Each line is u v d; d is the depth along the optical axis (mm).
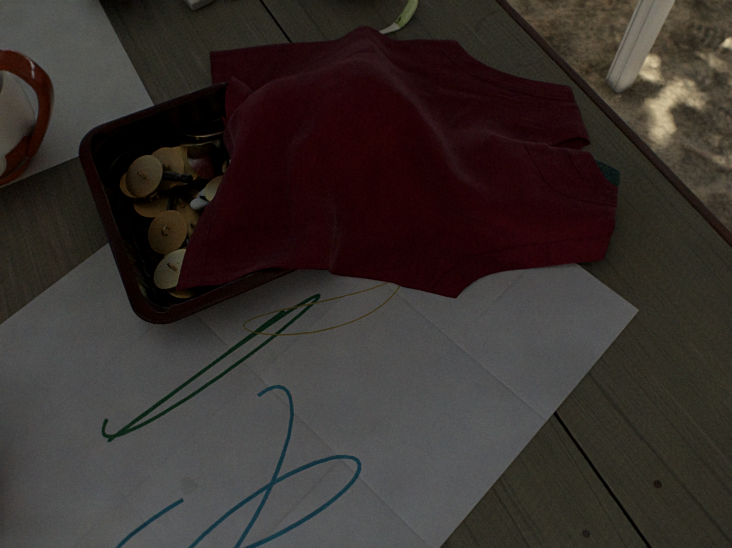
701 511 405
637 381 446
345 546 395
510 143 505
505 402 438
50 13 618
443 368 450
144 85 574
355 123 468
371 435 428
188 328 464
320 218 458
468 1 627
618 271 487
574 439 428
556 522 402
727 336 462
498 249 491
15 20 614
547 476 416
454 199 483
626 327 465
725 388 444
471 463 419
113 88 572
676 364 452
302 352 455
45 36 603
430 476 415
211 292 434
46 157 536
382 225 500
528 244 483
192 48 596
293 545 396
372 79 473
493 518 404
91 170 482
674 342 460
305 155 465
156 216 494
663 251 495
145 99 566
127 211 499
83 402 438
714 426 431
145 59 589
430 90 569
